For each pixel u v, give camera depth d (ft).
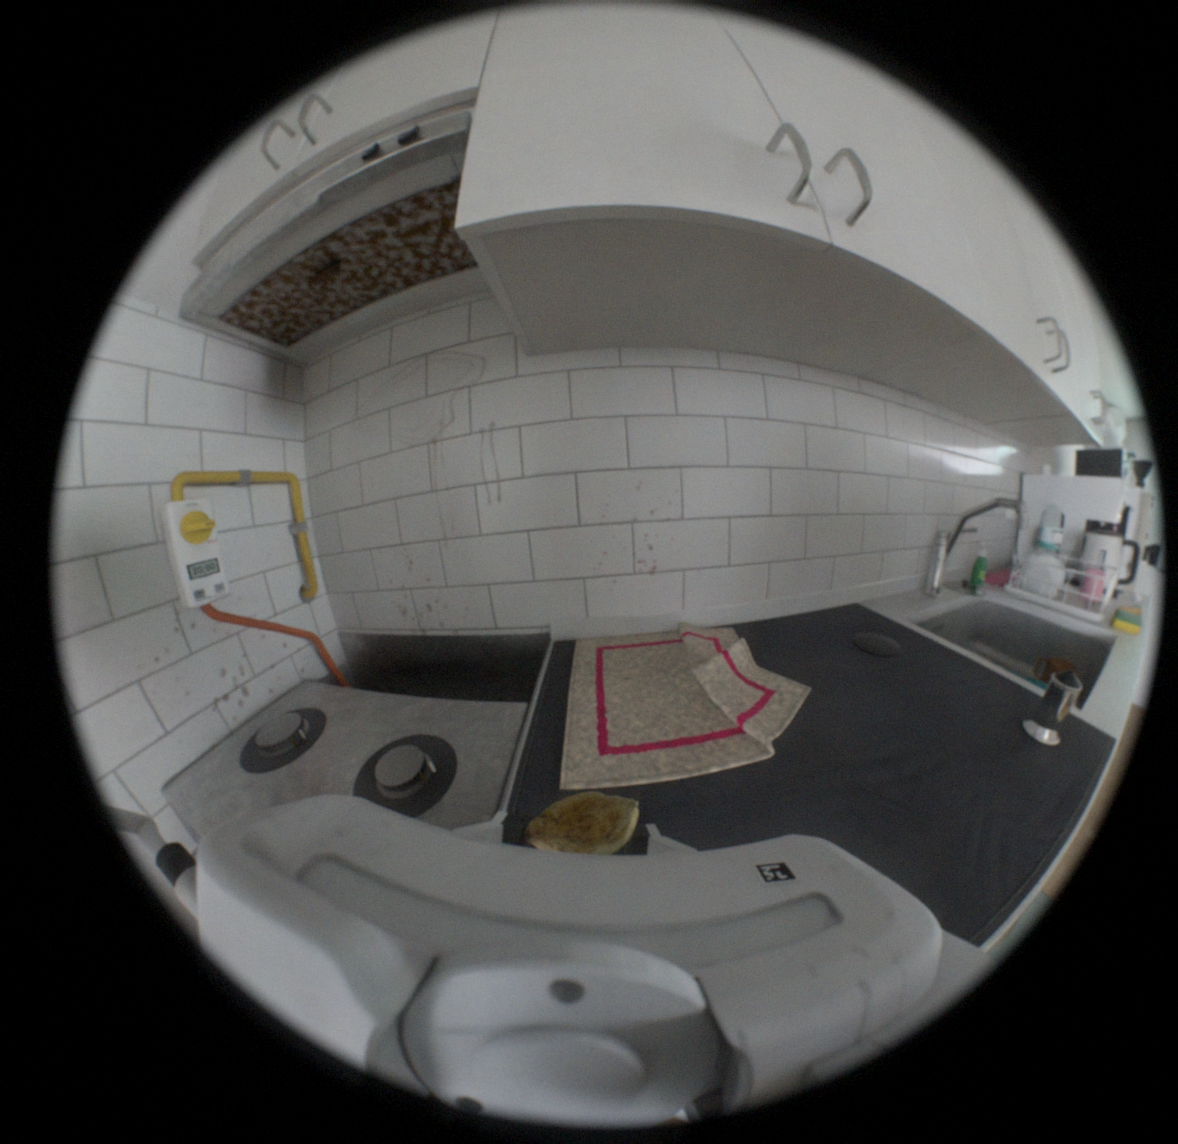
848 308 0.819
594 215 0.517
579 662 1.574
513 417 1.576
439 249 0.899
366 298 1.044
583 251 0.700
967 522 1.789
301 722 0.959
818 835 0.483
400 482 1.632
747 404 1.580
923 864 0.274
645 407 1.584
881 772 0.586
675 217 0.520
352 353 1.381
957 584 1.755
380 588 1.793
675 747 0.923
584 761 0.895
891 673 1.022
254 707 0.969
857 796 0.547
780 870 0.174
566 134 0.381
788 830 0.529
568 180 0.446
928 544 1.829
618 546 1.770
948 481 1.689
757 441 1.635
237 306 0.554
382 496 1.646
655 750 0.922
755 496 1.716
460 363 1.475
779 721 0.945
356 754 0.918
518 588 1.815
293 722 0.934
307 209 0.349
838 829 0.476
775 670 1.297
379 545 1.721
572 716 1.139
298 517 1.428
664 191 0.462
